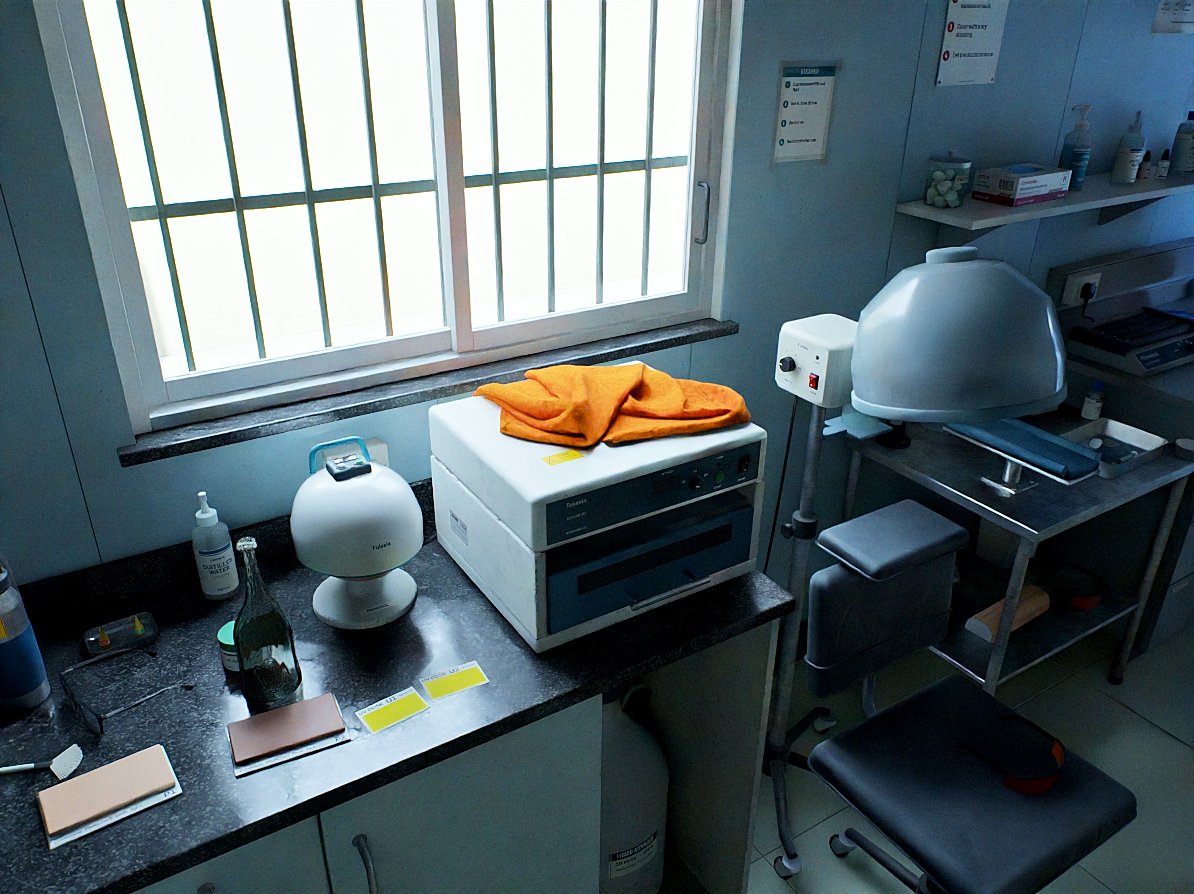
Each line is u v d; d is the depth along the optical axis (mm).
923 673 2716
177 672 1386
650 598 1440
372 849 1280
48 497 1446
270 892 1210
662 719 2044
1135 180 2564
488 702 1338
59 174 1291
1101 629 2917
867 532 1746
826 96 1991
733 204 1967
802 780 2341
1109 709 2592
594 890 1606
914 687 2661
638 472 1386
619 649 1450
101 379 1422
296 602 1547
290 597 1559
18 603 1261
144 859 1091
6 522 1427
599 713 1432
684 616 1528
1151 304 3071
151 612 1516
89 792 1164
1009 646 2382
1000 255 2546
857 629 1762
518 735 1352
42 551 1472
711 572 1559
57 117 1265
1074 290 2663
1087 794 1680
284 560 1658
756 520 1577
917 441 2413
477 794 1353
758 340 2163
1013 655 2350
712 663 1817
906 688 2656
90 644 1439
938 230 2360
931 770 1726
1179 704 2614
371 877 1240
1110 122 2587
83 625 1483
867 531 1749
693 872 2086
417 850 1329
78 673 1381
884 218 2237
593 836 1545
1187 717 2567
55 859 1089
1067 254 2722
